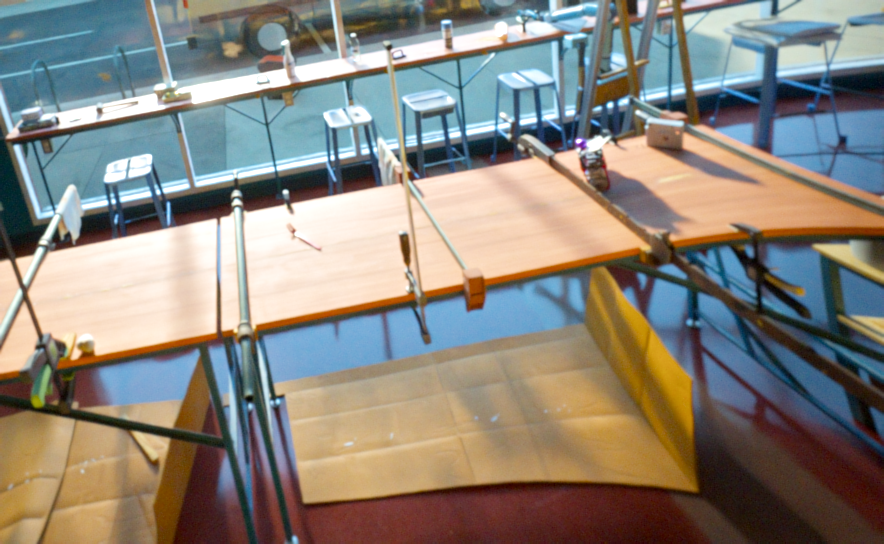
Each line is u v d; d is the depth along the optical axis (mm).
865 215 1994
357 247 2205
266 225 2451
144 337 1948
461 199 2388
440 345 2997
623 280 3193
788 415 2523
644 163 2397
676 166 2337
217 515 2375
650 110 2787
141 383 3103
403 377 2842
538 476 2313
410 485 2346
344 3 8255
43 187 5652
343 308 1922
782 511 2274
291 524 2295
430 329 3112
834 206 2032
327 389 2852
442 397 2691
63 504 2544
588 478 2300
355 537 2221
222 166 5373
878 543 2259
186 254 2357
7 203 4597
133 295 2170
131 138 6444
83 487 2589
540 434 2456
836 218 1980
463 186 2477
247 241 2366
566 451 2387
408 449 2485
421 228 2249
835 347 2298
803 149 4123
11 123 4629
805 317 1846
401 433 2563
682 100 4761
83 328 2043
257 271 2173
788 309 2940
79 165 5999
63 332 2041
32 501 2542
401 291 1942
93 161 6031
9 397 1978
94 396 3071
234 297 2059
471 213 2286
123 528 2396
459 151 4743
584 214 2154
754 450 2408
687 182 2226
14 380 1922
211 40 8277
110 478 2600
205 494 2463
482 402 2630
